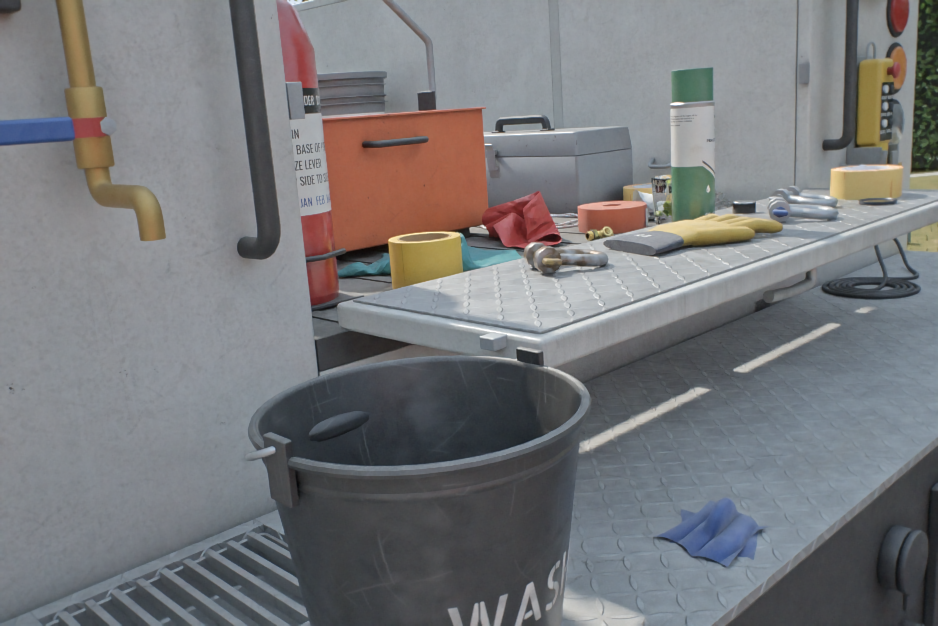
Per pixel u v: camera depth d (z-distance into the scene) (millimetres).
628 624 735
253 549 959
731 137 1945
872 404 1194
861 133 1934
